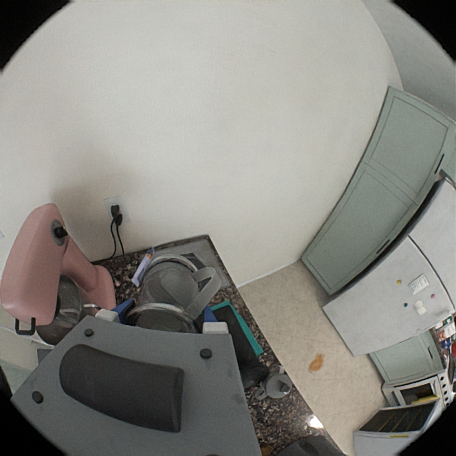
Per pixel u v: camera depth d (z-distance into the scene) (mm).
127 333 64
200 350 64
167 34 147
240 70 291
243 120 421
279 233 1082
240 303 512
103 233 457
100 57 115
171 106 307
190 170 474
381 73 334
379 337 750
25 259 113
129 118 276
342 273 1298
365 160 882
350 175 1014
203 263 601
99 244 475
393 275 711
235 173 563
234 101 363
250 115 416
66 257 270
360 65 305
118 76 181
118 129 280
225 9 119
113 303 385
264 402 268
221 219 708
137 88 230
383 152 723
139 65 186
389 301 724
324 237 1452
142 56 171
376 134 714
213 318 106
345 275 1266
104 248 499
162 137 358
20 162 128
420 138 399
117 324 69
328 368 934
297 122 496
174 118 335
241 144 484
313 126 537
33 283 116
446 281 292
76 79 119
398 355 587
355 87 415
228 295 527
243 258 1094
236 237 866
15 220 183
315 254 1594
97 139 264
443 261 335
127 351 52
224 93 334
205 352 61
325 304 1414
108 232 467
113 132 278
